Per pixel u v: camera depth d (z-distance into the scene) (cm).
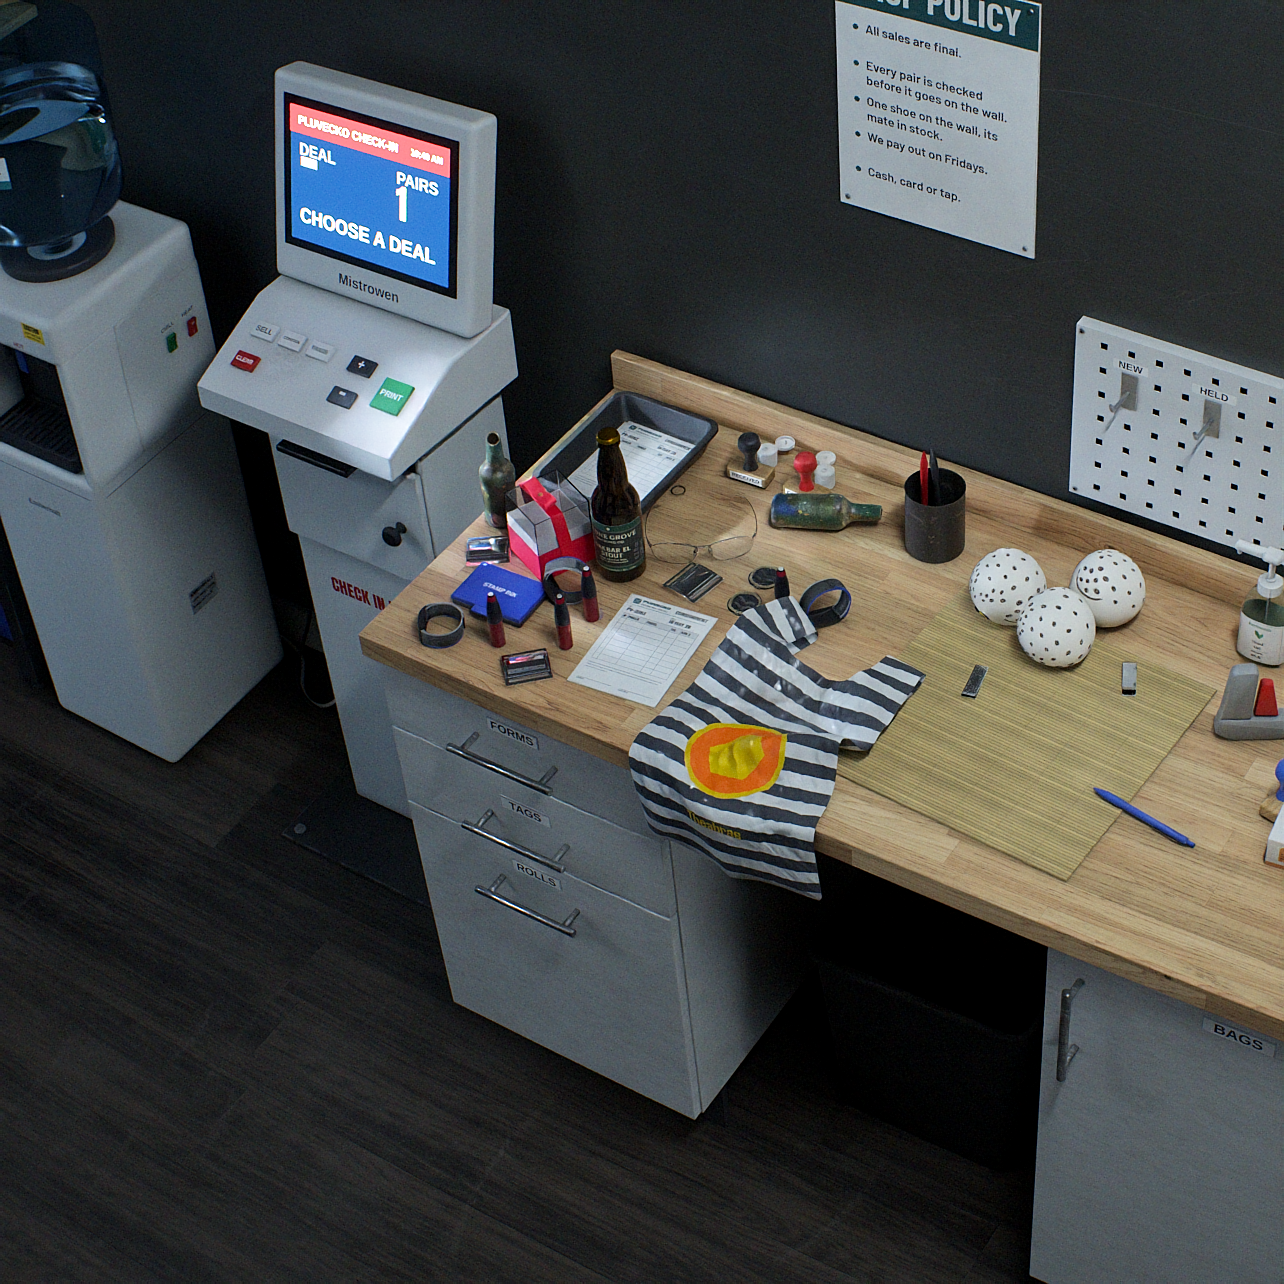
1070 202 294.2
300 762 421.3
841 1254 345.6
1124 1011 282.7
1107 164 287.9
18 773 419.0
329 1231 347.6
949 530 319.4
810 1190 354.2
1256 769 294.0
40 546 396.6
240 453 419.5
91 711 422.9
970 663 308.0
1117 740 297.5
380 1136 361.0
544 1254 345.3
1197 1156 293.2
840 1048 355.0
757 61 305.6
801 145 310.5
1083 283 300.9
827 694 300.9
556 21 318.8
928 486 324.0
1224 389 297.0
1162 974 270.8
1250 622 303.5
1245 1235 298.6
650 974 332.1
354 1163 357.1
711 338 340.7
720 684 304.3
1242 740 297.7
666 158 324.0
